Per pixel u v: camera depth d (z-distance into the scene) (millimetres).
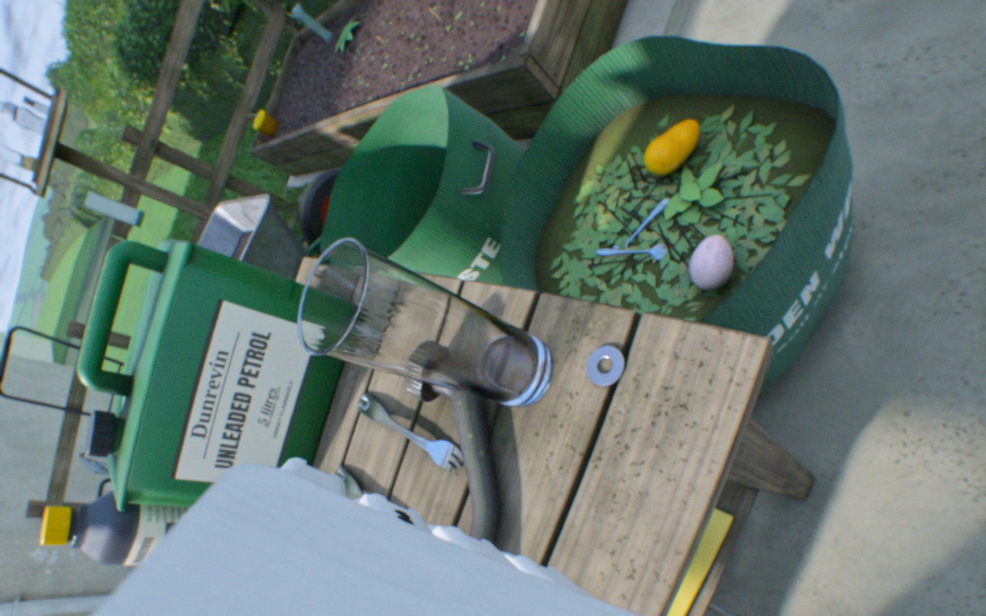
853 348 759
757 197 619
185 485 423
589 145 846
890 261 742
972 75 725
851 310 770
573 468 298
